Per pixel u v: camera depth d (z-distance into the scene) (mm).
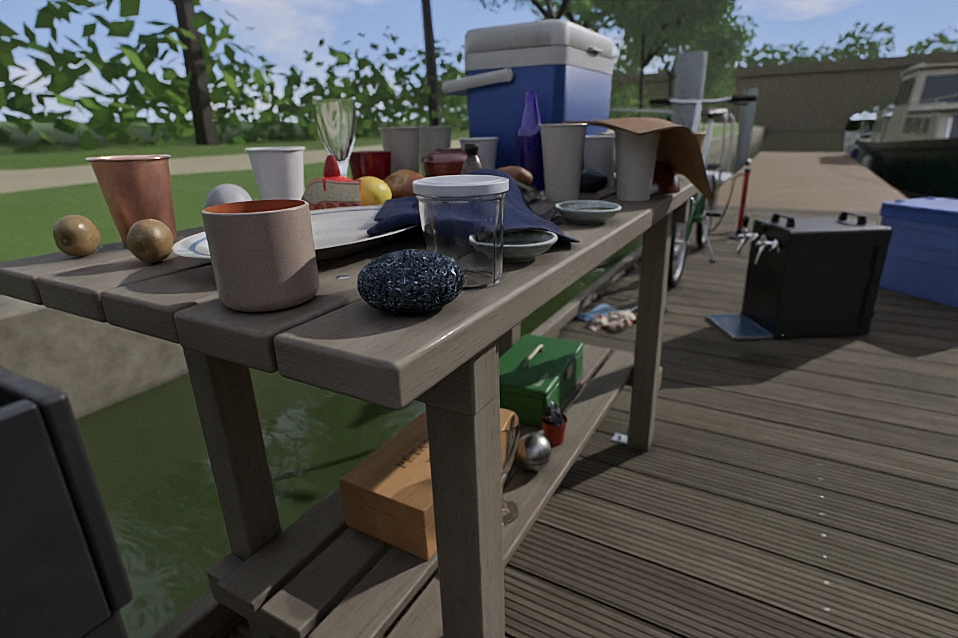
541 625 974
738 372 1935
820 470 1389
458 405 464
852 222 2207
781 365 1983
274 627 776
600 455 1470
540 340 1403
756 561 1107
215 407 751
